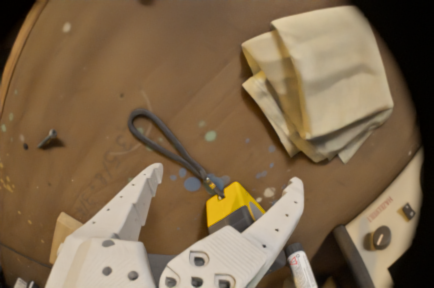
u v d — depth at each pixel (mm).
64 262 59
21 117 143
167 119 150
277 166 171
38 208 205
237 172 174
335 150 147
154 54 125
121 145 161
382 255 138
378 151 159
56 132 150
